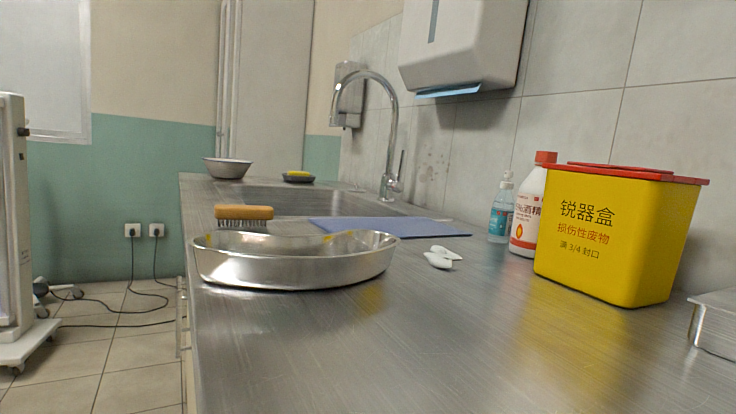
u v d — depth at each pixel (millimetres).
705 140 501
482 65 726
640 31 573
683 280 519
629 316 407
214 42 2491
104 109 2290
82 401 1407
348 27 1564
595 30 634
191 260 437
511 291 446
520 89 770
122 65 2289
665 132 541
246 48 1841
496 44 728
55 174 2241
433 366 271
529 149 748
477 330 335
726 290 386
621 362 305
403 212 934
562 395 252
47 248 2292
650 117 559
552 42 706
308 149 1994
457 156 937
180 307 850
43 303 2103
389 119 1236
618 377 282
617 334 358
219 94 2483
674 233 429
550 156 597
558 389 259
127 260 2502
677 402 258
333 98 967
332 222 714
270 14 1861
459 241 683
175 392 1507
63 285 2141
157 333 1922
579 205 465
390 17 1259
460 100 931
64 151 2239
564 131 681
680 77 527
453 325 340
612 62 609
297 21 1926
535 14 741
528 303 413
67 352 1690
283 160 2032
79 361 1636
